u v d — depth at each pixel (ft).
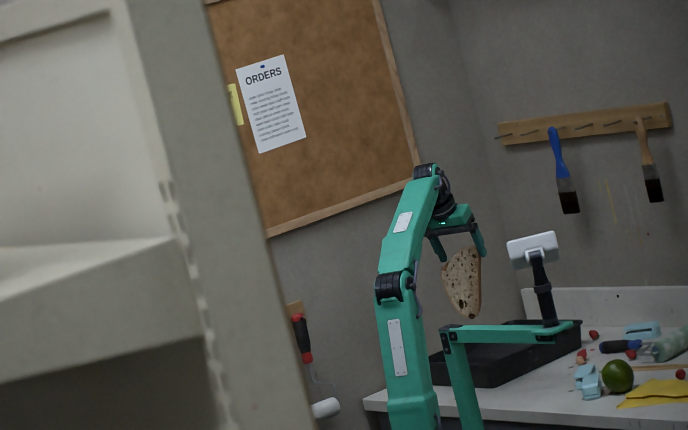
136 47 4.372
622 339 14.079
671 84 13.390
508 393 13.414
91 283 4.325
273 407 4.548
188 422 4.862
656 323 13.866
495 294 15.401
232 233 4.499
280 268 14.175
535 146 14.857
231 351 4.485
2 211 5.449
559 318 15.125
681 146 13.489
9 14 4.955
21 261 4.850
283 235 14.202
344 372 14.483
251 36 14.049
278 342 4.564
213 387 4.540
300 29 14.311
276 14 14.188
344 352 14.490
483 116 15.291
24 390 5.700
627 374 12.462
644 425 11.826
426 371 12.067
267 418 4.537
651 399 12.110
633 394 12.260
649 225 14.016
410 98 14.963
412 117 14.967
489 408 13.166
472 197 15.297
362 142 14.610
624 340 13.643
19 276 4.530
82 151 4.914
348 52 14.567
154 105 4.388
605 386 12.849
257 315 4.531
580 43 14.070
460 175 15.232
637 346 13.516
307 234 14.331
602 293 14.595
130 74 4.432
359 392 14.559
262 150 14.061
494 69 15.001
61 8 4.700
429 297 14.996
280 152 14.160
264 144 14.074
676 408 11.805
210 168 4.470
